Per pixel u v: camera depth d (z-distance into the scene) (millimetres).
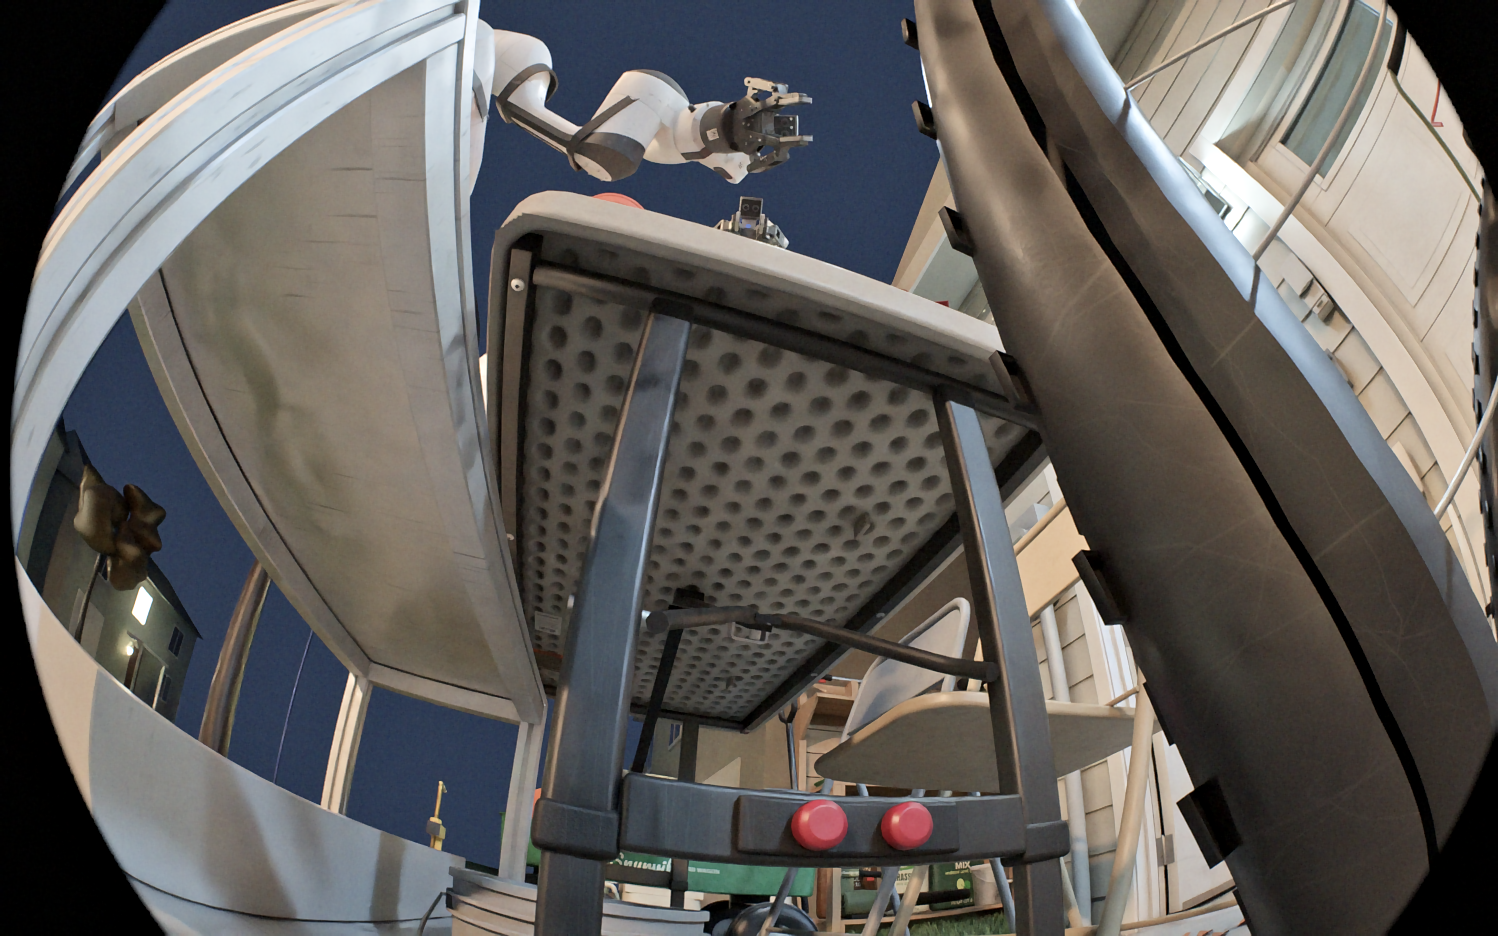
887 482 725
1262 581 64
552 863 223
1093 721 561
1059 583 865
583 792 249
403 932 359
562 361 593
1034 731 352
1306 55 1062
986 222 127
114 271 67
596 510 355
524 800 871
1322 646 53
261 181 265
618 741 273
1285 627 59
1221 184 1508
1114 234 106
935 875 2747
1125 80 2025
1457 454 623
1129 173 103
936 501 756
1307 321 1172
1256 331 77
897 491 743
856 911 2284
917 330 530
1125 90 113
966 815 297
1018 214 116
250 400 424
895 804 285
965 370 590
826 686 3410
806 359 590
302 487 525
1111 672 1694
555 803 239
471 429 435
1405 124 701
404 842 461
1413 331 857
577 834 233
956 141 139
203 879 131
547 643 1134
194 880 122
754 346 578
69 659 86
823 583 905
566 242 490
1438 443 691
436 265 303
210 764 177
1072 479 104
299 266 324
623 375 608
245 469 506
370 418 444
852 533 805
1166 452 82
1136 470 86
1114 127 106
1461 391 676
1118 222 105
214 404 426
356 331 373
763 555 863
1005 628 400
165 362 335
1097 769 1603
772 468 711
